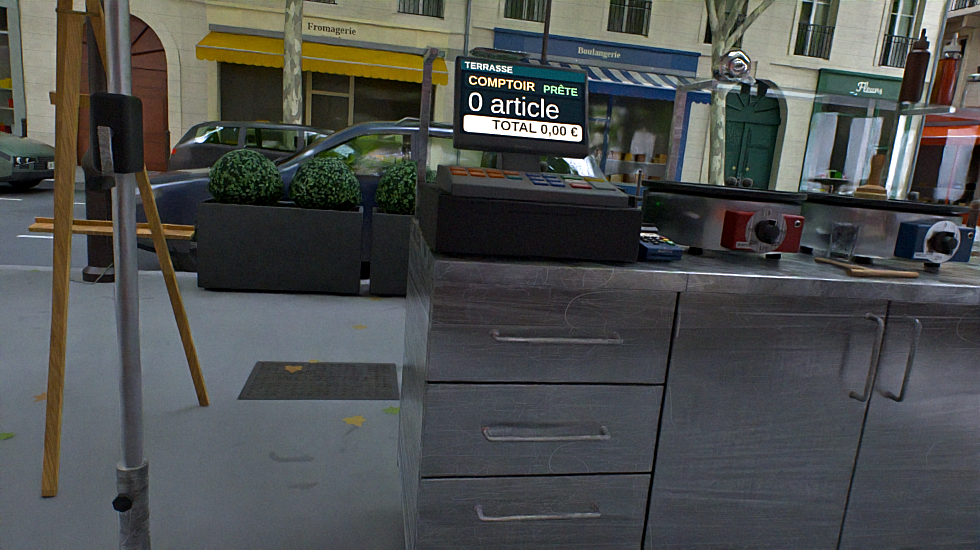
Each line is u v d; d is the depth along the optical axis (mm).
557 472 1281
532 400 1237
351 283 4480
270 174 4350
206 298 4139
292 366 3023
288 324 3712
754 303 1285
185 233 2258
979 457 1486
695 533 1378
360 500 1942
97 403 2463
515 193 1194
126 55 1199
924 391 1415
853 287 1292
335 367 3063
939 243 1466
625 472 1315
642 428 1297
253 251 4308
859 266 1519
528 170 1384
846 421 1391
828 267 1455
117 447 2141
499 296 1179
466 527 1268
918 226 1463
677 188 1463
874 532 1474
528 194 1199
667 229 1500
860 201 1538
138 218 4960
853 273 1342
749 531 1405
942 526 1510
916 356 1390
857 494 1440
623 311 1233
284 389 2745
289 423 2426
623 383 1279
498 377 1213
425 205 1405
